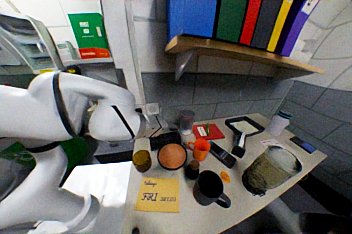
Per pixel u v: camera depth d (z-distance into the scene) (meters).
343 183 0.538
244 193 0.319
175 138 0.498
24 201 0.153
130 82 0.459
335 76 0.528
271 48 0.243
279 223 0.620
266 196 0.303
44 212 0.176
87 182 0.407
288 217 0.645
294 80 0.786
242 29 0.199
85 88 0.136
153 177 0.370
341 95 0.515
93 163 1.074
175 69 0.473
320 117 0.627
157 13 0.335
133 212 0.269
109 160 0.749
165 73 0.481
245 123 0.719
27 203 0.155
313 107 0.667
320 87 0.608
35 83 0.100
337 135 0.544
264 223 0.635
